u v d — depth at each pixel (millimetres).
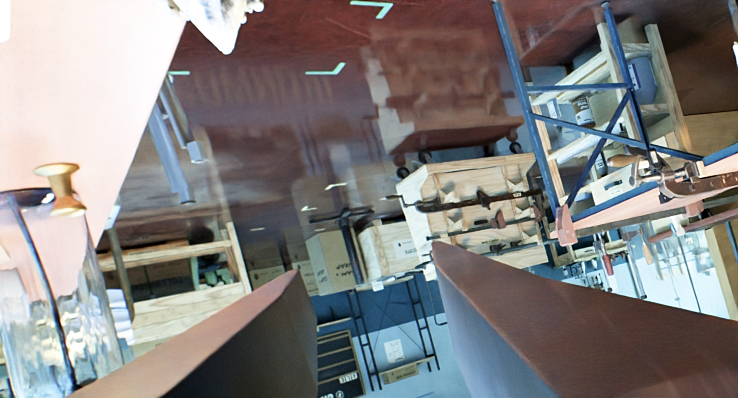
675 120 3908
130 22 481
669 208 3238
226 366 82
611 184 3786
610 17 3451
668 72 3947
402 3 2905
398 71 3598
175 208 4994
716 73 5444
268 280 8592
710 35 4464
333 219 6640
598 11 3549
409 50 3379
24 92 539
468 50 3573
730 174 2434
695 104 6314
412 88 3889
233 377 83
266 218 6028
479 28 3347
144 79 564
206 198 4951
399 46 3305
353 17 2913
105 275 5653
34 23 456
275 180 4960
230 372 83
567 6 3381
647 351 61
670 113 3927
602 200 3923
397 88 3829
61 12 452
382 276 7357
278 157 4467
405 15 3015
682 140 3897
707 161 2306
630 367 59
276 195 5368
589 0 3386
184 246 5970
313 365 111
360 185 5770
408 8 2960
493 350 78
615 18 3707
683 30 4214
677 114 3917
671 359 59
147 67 546
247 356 88
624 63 3441
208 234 6037
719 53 4924
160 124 2054
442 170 5200
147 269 5819
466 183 5568
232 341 84
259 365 91
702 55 4849
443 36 3326
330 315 9136
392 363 9477
